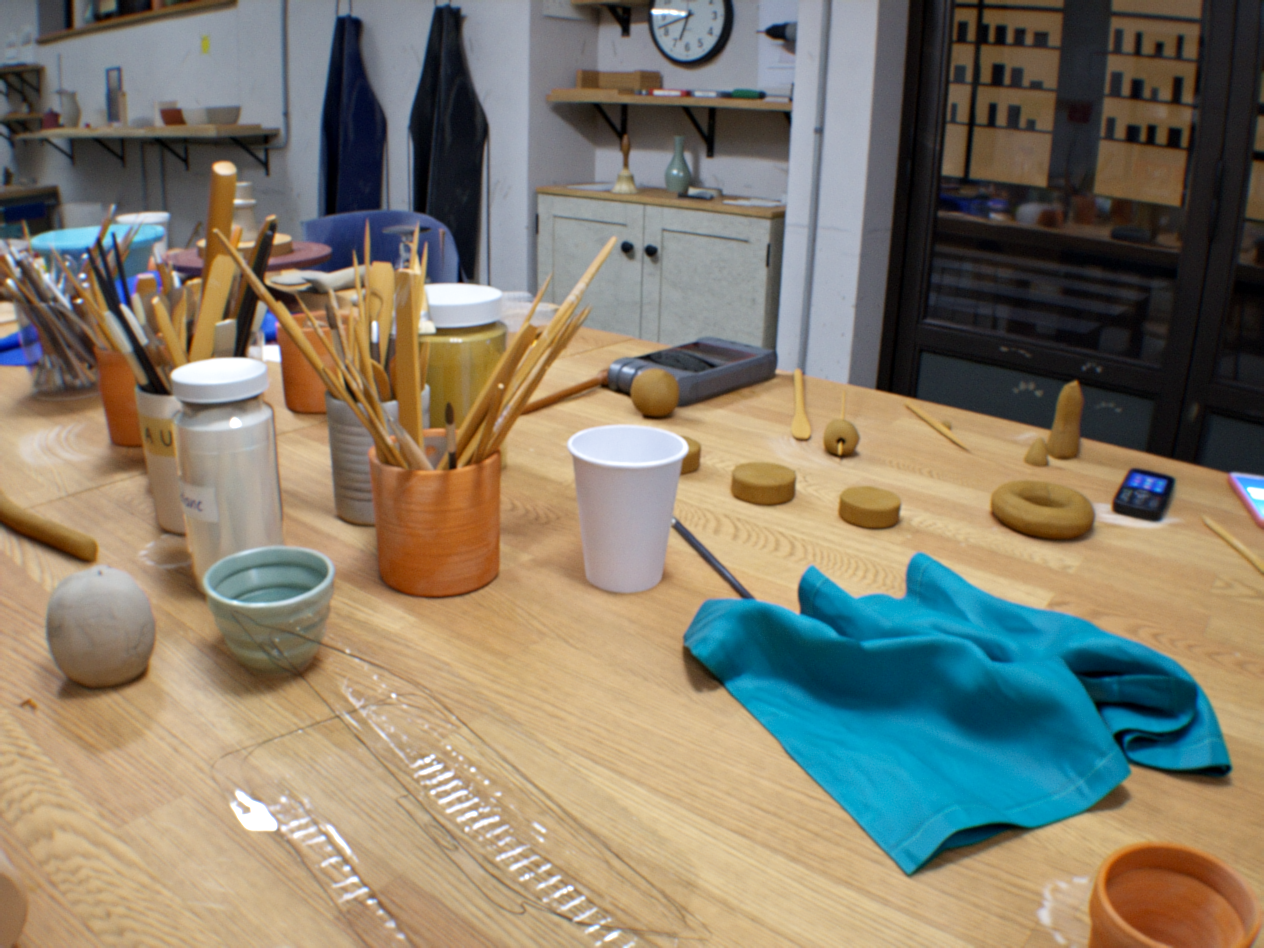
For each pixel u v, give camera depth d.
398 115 3.227
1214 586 0.800
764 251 2.526
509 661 0.671
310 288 1.873
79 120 4.515
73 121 4.478
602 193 2.788
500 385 0.670
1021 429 1.195
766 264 2.527
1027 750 0.567
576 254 2.921
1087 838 0.508
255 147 3.763
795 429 1.141
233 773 0.541
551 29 2.870
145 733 0.568
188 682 0.624
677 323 2.762
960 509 0.948
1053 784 0.548
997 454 1.104
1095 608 0.762
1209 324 2.061
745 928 0.452
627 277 2.818
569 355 1.451
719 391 1.268
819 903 0.468
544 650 0.686
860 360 2.505
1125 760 0.540
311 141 3.550
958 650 0.593
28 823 0.481
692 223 2.638
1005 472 1.050
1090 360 2.254
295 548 0.670
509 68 2.882
